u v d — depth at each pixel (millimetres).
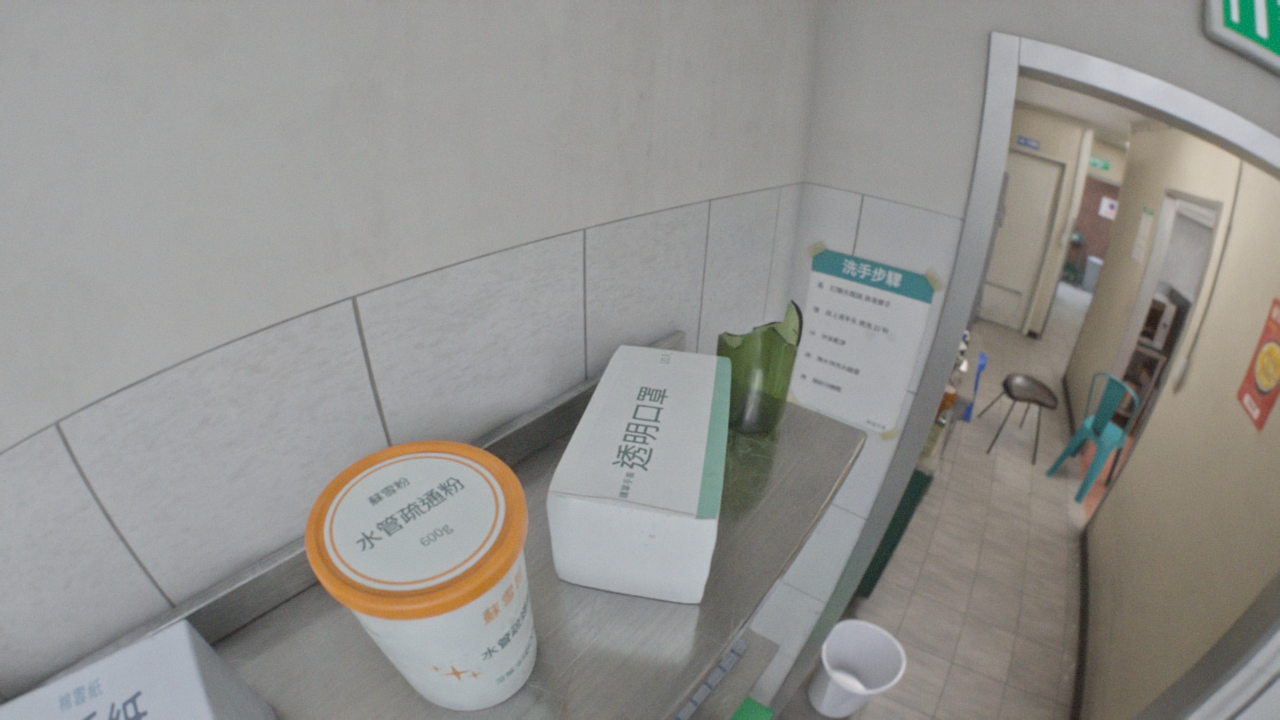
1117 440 2269
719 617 286
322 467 276
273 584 244
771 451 439
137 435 169
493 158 313
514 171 331
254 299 214
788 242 778
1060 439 3010
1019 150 4182
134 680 102
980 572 2036
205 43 143
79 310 130
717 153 529
